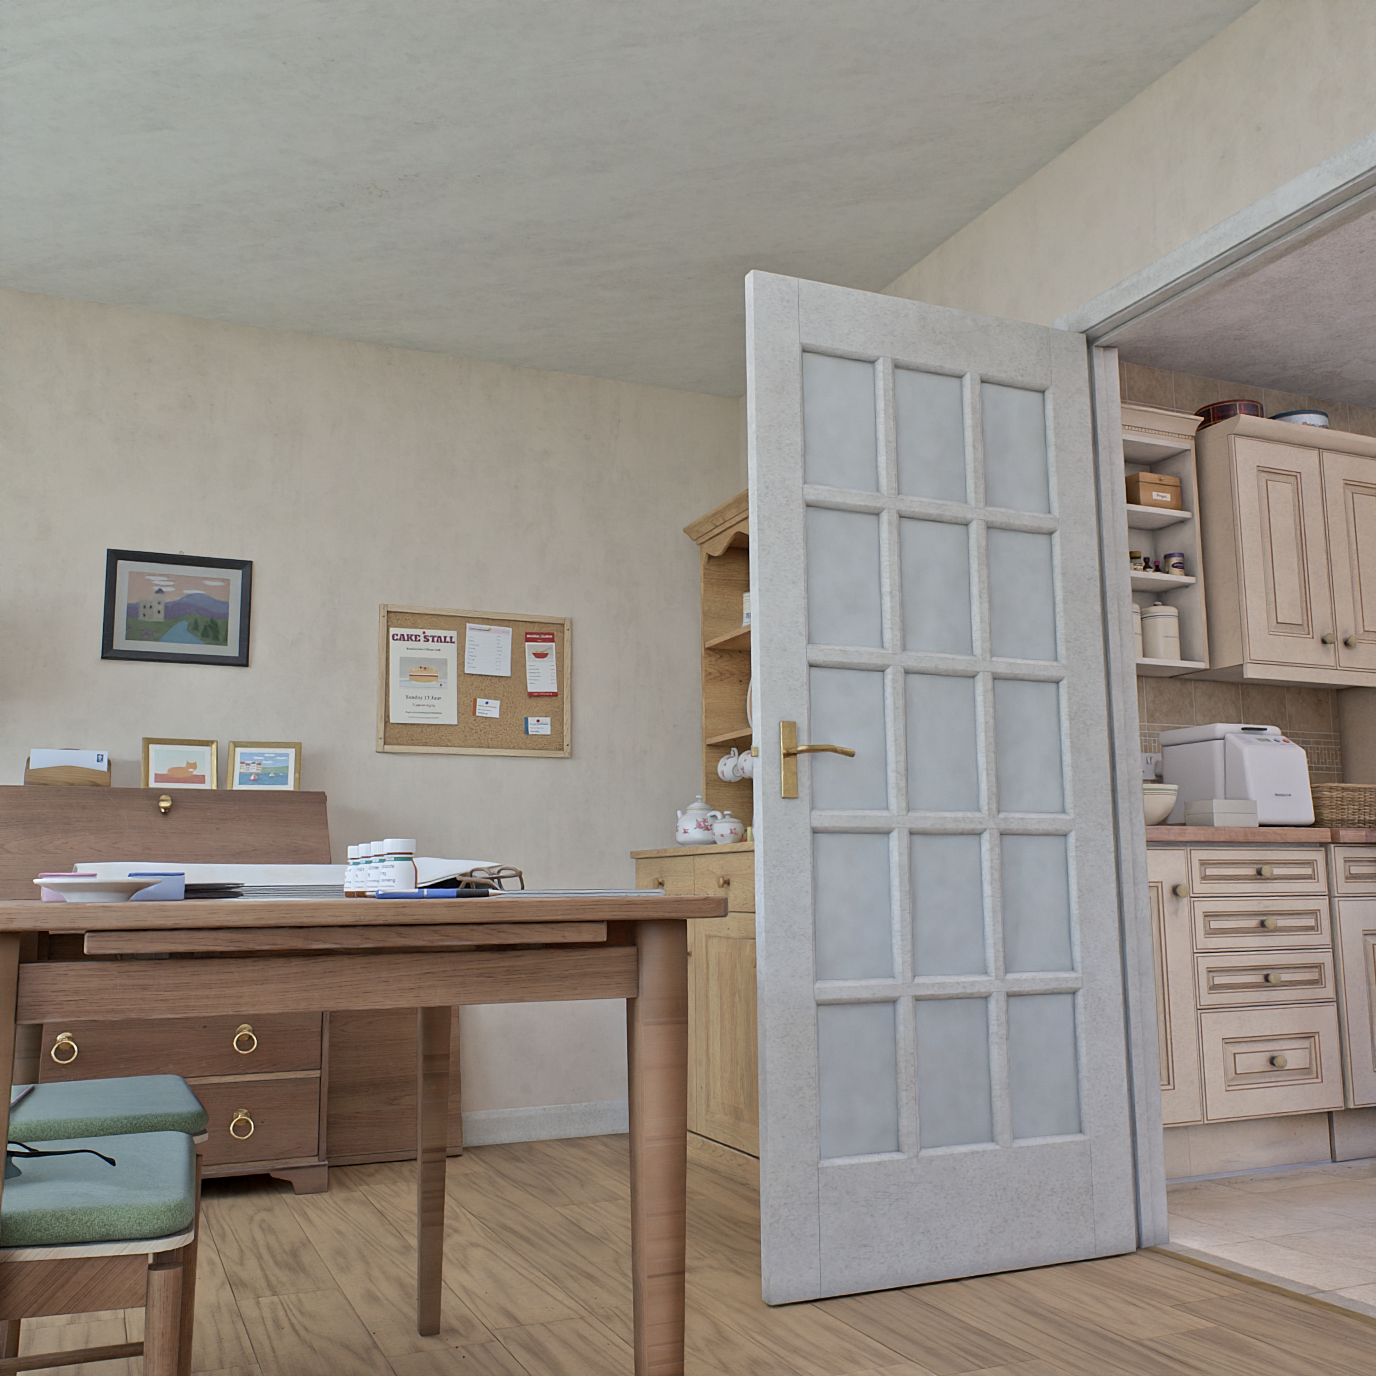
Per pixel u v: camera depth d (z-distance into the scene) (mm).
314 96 2951
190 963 1290
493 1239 2968
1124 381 4476
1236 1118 3502
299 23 2703
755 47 2794
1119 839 2967
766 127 3088
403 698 4158
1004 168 3274
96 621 3845
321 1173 3452
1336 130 2479
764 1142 2510
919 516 2836
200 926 1239
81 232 3547
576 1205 3281
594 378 4582
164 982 1279
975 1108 2706
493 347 4321
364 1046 3884
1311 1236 2928
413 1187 3499
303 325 4140
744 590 4550
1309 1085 3615
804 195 3392
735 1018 3572
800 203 3432
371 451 4235
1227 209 2715
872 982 2635
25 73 2859
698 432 4715
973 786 2810
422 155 3191
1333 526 4304
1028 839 2848
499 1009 4157
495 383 4434
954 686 2825
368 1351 2251
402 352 4321
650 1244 1422
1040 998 2805
